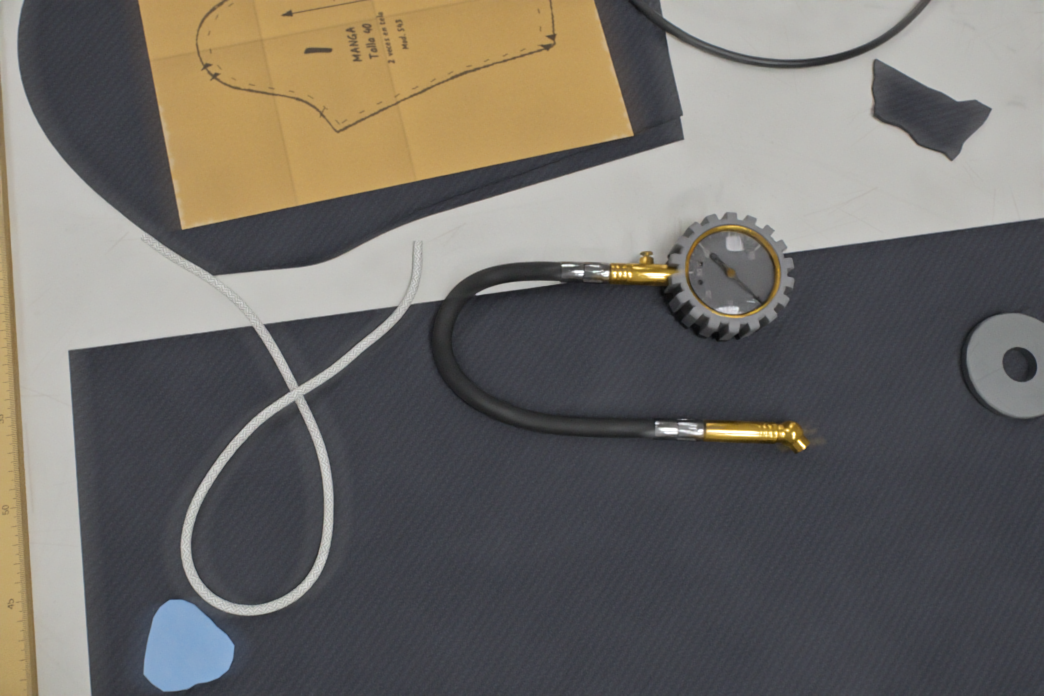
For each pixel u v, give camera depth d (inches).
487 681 18.28
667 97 21.14
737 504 19.33
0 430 18.47
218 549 18.47
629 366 19.78
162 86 20.37
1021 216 21.18
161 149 20.11
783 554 19.17
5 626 17.71
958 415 20.04
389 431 19.18
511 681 18.31
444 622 18.46
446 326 19.17
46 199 19.80
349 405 19.23
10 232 19.60
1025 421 20.10
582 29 21.31
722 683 18.56
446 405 19.36
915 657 18.90
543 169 20.63
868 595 19.11
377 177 20.24
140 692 17.80
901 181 21.17
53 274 19.47
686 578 18.95
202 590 18.09
